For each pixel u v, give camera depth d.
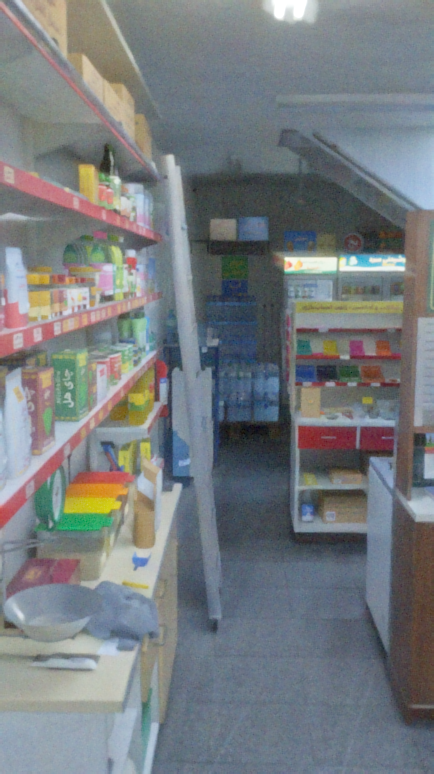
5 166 1.350
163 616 2.971
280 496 6.257
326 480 5.281
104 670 1.902
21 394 1.591
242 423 8.383
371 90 4.580
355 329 5.288
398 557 3.278
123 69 3.021
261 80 4.336
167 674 3.158
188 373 3.734
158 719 2.990
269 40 3.583
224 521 5.636
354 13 3.210
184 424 6.692
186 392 3.748
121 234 3.405
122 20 3.299
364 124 5.645
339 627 3.968
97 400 2.387
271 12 3.196
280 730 3.082
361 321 5.438
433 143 5.735
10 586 2.145
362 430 5.044
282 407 9.066
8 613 1.890
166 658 3.109
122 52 2.786
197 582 4.535
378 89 4.555
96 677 1.869
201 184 9.398
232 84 4.428
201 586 4.482
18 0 1.251
